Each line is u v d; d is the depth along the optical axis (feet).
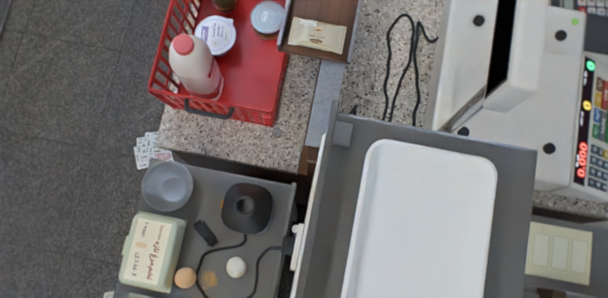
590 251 3.156
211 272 3.571
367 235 1.640
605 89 3.125
